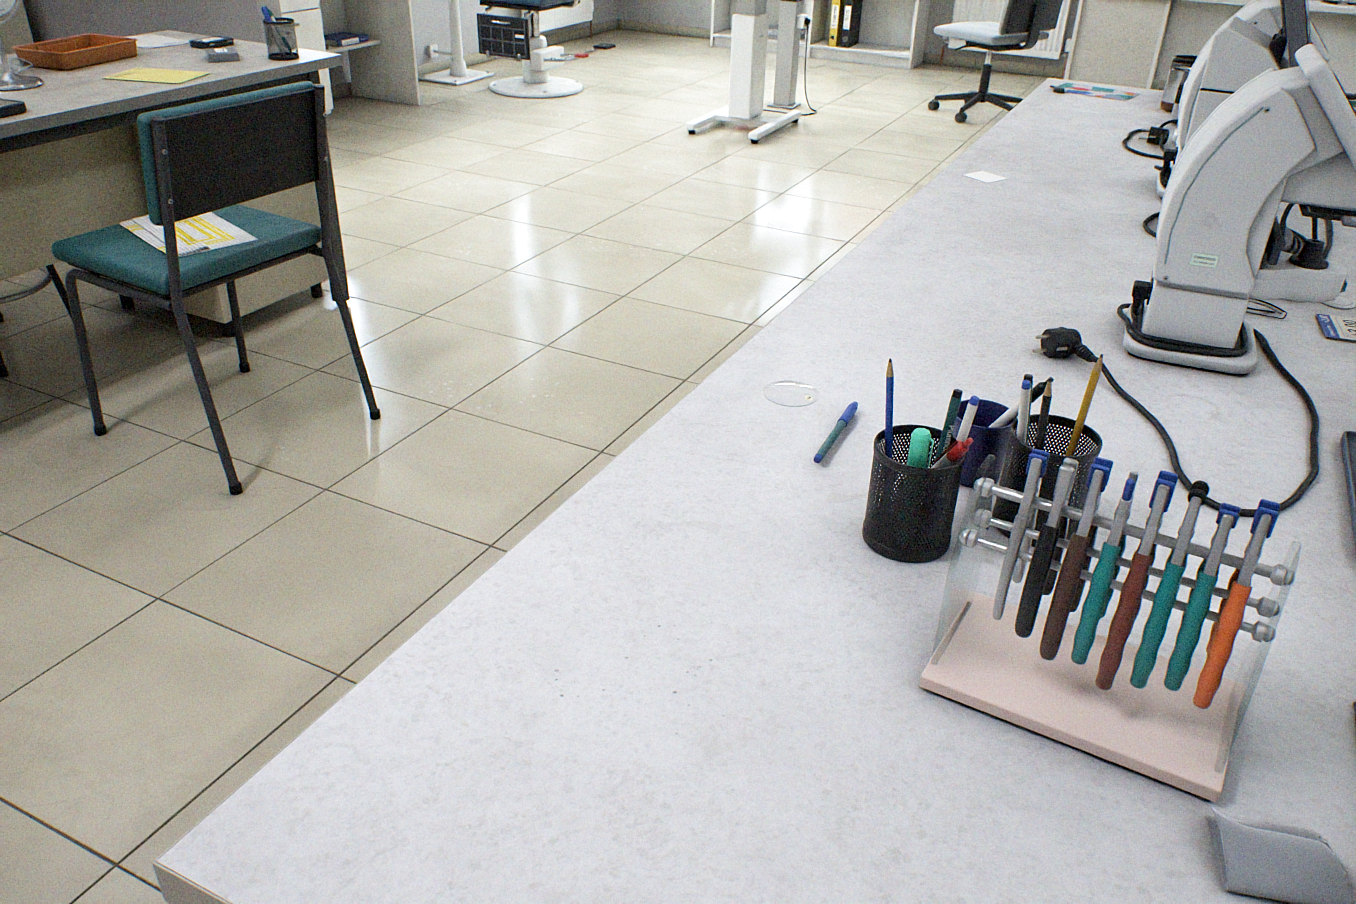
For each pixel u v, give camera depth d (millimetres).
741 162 4992
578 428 2713
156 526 2281
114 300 3341
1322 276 1267
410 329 3217
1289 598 919
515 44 5870
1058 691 785
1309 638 872
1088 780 732
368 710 769
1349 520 1030
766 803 706
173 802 1641
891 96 6399
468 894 639
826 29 7594
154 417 2696
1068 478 726
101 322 3194
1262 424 1199
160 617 2021
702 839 679
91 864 1540
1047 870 666
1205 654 851
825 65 7222
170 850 660
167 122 2050
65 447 2555
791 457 1103
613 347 3147
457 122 5506
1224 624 692
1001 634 840
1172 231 1270
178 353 3024
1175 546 705
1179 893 654
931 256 1656
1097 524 735
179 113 2076
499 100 5985
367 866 654
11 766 1694
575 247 3897
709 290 3567
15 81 2520
